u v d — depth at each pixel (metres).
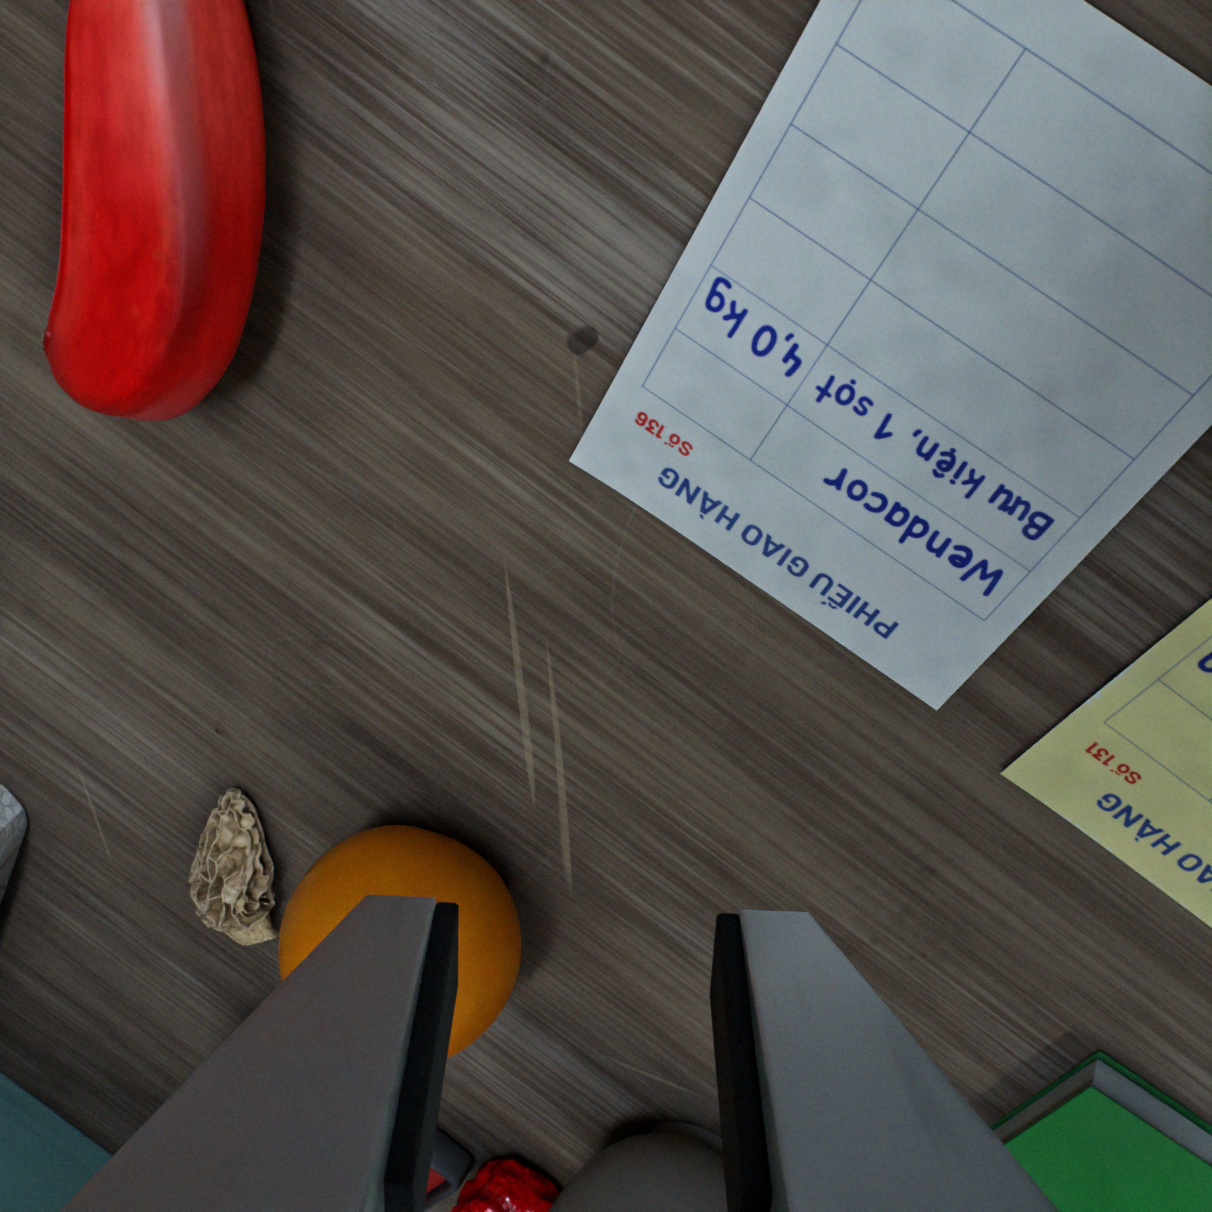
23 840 0.581
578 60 0.302
